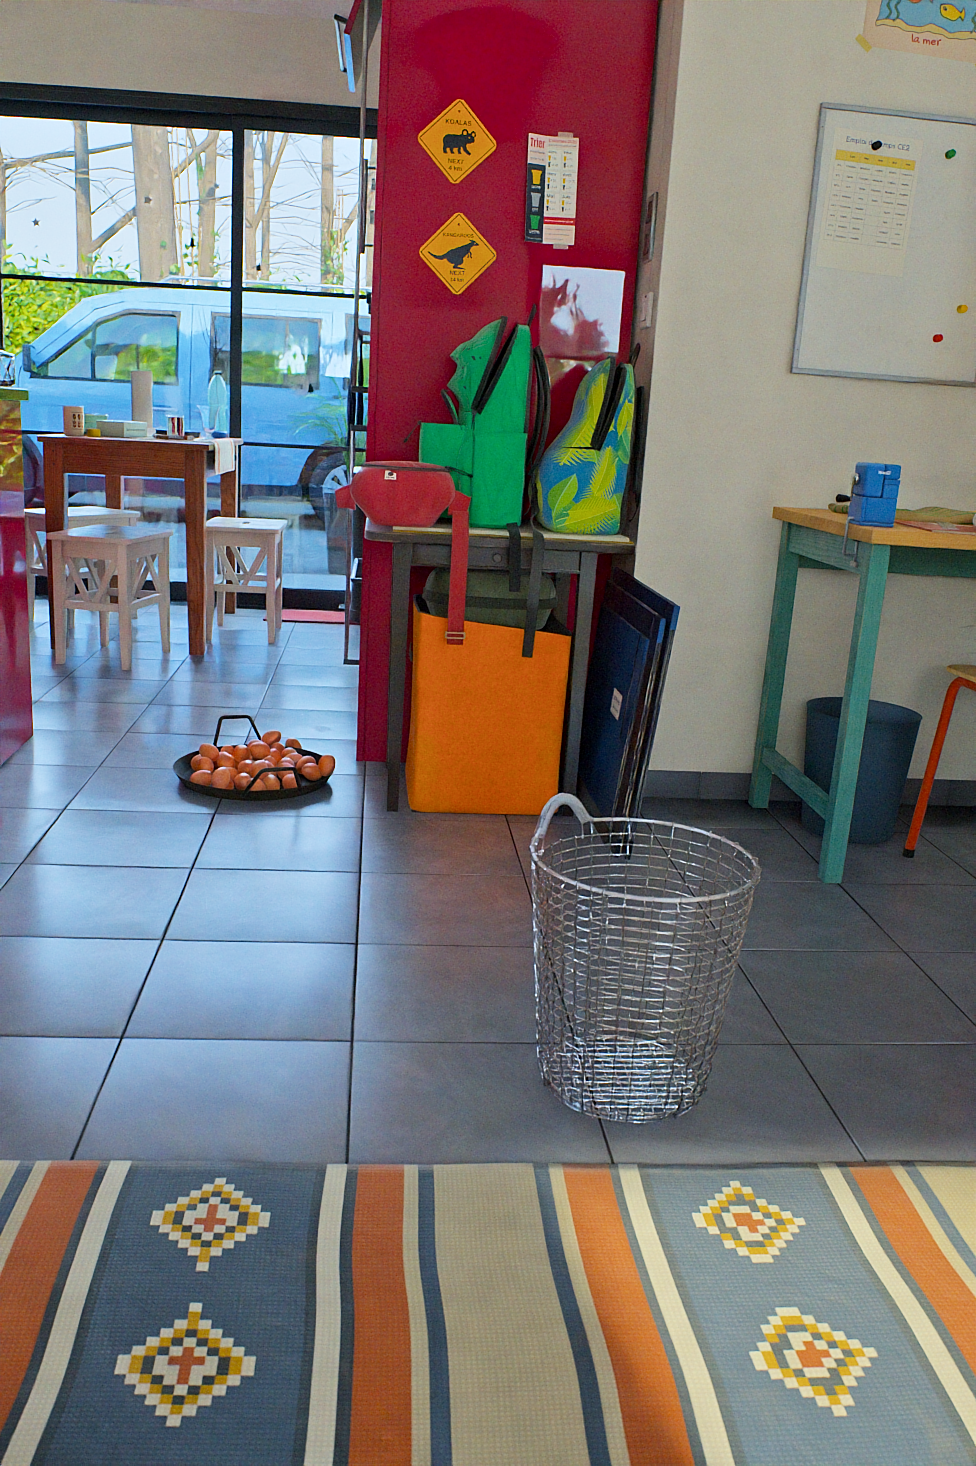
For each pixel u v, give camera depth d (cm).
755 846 265.4
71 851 237.2
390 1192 137.6
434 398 287.7
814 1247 132.5
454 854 249.1
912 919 229.2
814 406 274.6
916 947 216.3
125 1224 129.1
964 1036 183.9
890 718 282.3
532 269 281.6
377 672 305.0
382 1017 179.4
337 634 489.5
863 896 239.5
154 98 480.1
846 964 207.5
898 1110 162.2
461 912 219.8
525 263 281.1
